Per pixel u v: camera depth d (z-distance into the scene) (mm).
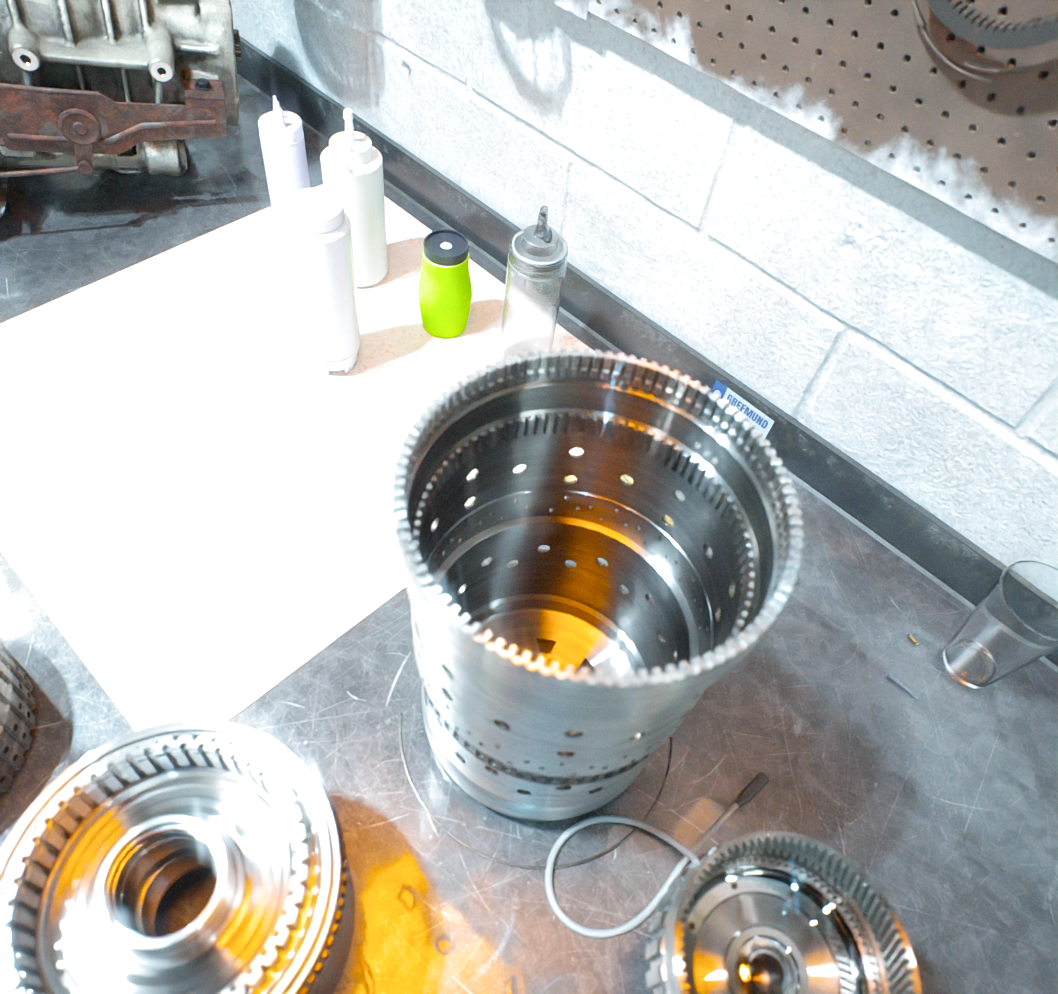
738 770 829
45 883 588
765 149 859
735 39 785
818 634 931
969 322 804
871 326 884
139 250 1201
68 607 861
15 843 578
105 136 1123
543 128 1065
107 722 797
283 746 641
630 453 695
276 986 547
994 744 872
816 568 984
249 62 1456
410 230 1286
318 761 795
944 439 894
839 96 744
